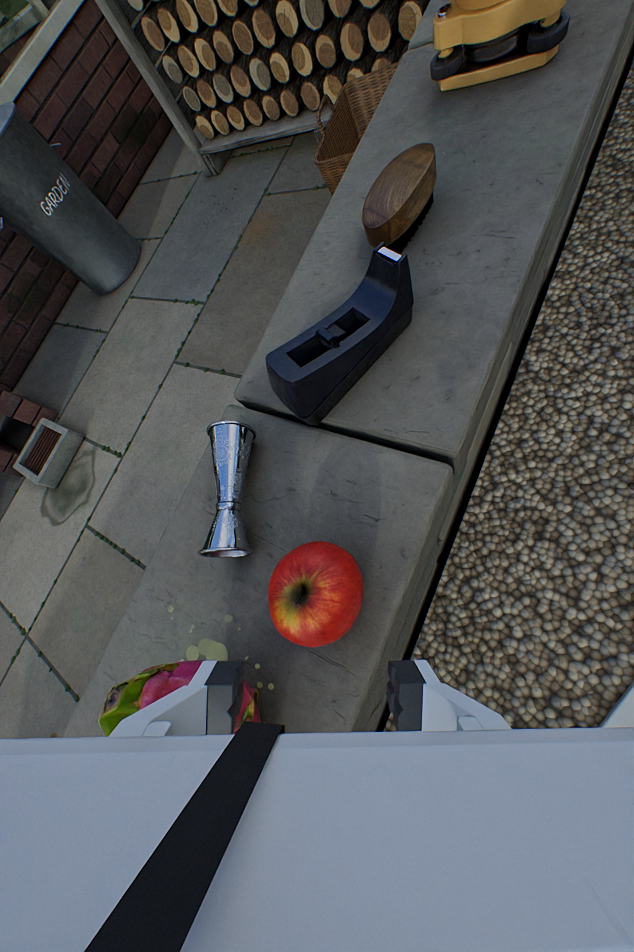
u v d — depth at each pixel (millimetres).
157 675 181
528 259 271
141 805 56
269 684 245
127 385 1424
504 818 56
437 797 60
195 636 283
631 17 344
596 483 595
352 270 342
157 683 175
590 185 774
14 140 1237
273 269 1284
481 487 667
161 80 1395
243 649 263
